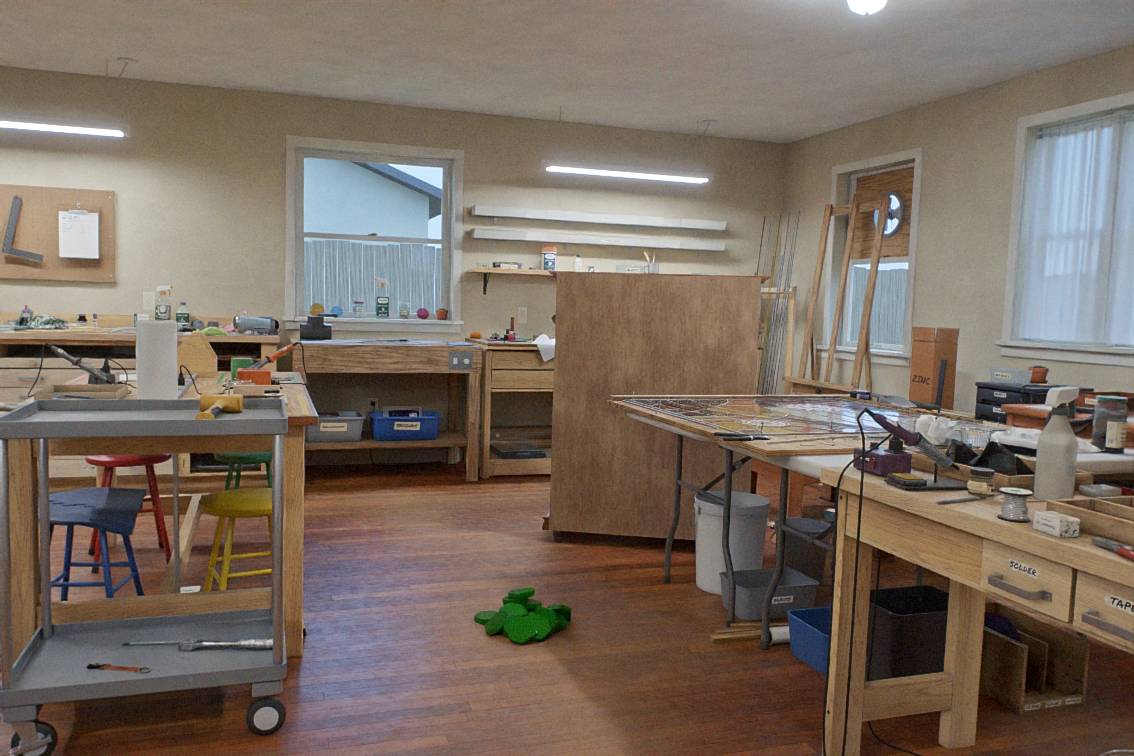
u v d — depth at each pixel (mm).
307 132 5821
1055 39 4128
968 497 1882
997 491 1995
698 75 4972
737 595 3306
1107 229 4327
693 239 6762
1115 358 4230
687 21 4035
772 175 6924
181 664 2344
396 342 5893
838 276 6379
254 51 4765
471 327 6283
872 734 2435
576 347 4159
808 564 3714
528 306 6401
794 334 6817
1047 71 4619
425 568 3802
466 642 2997
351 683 2652
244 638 2533
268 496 3037
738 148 6811
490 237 6167
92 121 4942
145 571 3643
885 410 3533
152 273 5608
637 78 5080
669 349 4096
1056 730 2493
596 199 6489
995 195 4946
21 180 5337
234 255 5749
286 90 5657
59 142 5381
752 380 4051
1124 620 1463
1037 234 4707
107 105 4998
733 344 4051
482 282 6279
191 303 5695
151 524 4374
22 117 4835
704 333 4066
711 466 4110
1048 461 1965
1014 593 1635
